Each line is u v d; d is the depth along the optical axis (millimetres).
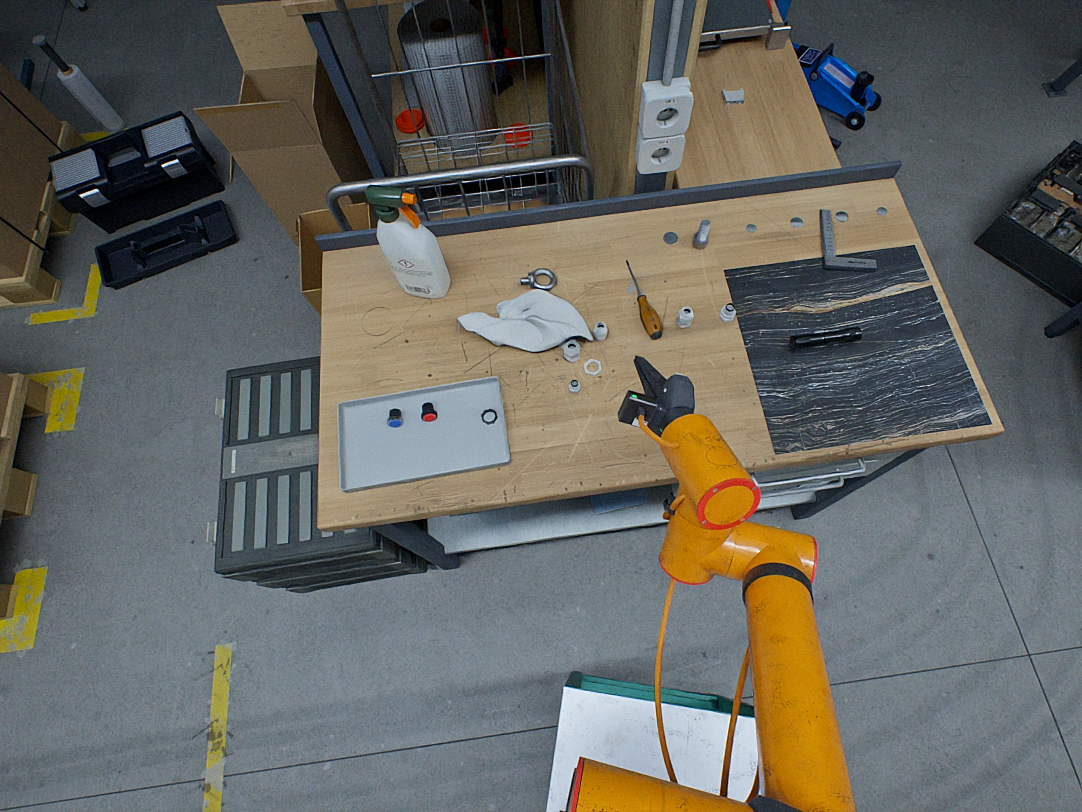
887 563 1838
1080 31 2668
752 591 696
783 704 550
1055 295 2163
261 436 1521
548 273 1181
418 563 1770
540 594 1833
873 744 1658
